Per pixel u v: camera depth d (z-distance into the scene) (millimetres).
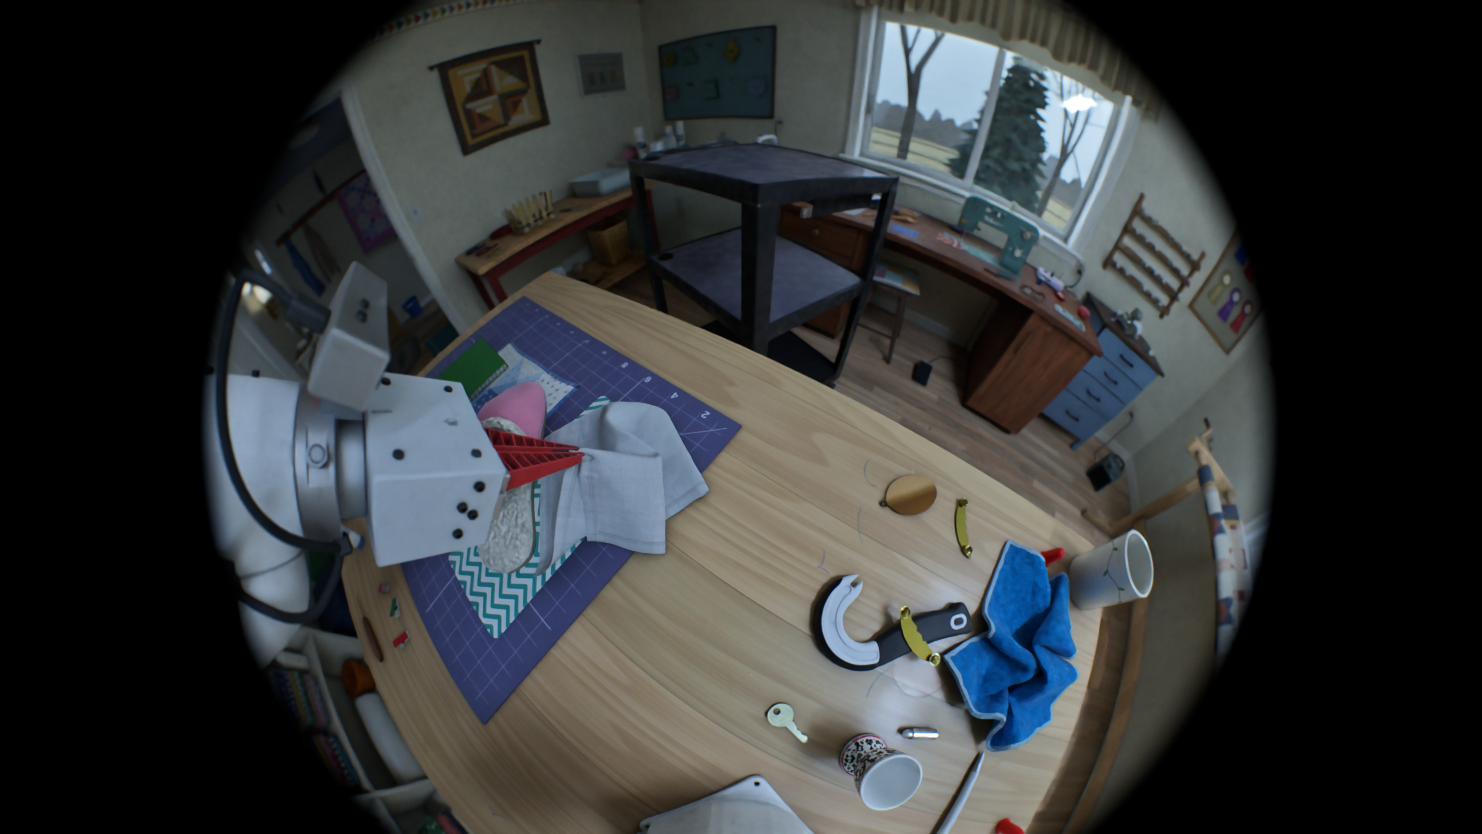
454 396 146
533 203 1150
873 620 242
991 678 182
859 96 1033
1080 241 842
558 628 231
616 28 934
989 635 200
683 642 236
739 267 1016
